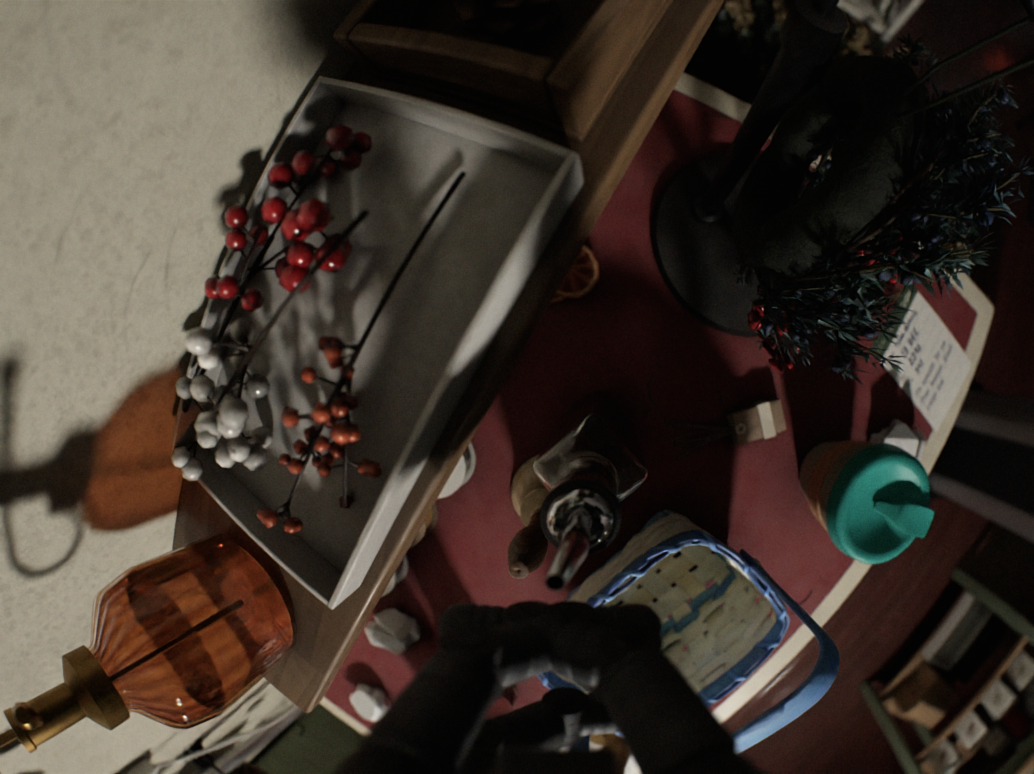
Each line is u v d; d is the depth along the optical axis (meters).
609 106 0.124
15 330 0.078
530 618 0.114
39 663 0.108
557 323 0.383
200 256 0.145
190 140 0.109
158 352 0.149
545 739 0.103
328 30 0.125
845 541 0.226
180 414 0.161
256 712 0.550
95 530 0.144
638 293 0.361
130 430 0.150
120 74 0.068
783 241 0.158
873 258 0.131
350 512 0.160
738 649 0.278
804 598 0.336
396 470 0.131
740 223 0.209
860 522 0.226
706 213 0.310
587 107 0.111
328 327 0.155
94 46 0.054
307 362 0.159
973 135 0.066
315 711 0.949
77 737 0.137
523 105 0.118
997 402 0.489
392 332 0.148
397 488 0.137
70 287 0.094
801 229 0.145
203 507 0.193
